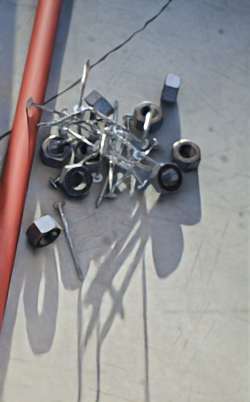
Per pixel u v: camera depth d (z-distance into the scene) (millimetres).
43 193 1082
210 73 1182
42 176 1093
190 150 1109
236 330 1010
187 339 1003
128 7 1229
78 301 1018
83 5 1226
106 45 1194
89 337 999
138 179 1084
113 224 1067
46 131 1124
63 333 999
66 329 1002
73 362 984
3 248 1007
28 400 961
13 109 1137
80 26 1208
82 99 1123
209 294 1030
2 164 1098
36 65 1127
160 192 1079
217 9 1237
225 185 1100
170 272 1041
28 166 1064
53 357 986
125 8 1228
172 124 1139
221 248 1059
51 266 1037
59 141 1089
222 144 1129
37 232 1025
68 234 1050
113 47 1193
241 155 1122
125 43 1198
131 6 1230
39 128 1126
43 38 1148
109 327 1005
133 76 1172
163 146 1122
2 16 1209
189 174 1105
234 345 1001
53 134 1122
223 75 1181
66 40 1195
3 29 1198
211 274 1042
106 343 996
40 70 1125
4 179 1054
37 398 963
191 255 1052
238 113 1153
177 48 1199
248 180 1105
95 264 1041
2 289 988
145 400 967
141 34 1207
